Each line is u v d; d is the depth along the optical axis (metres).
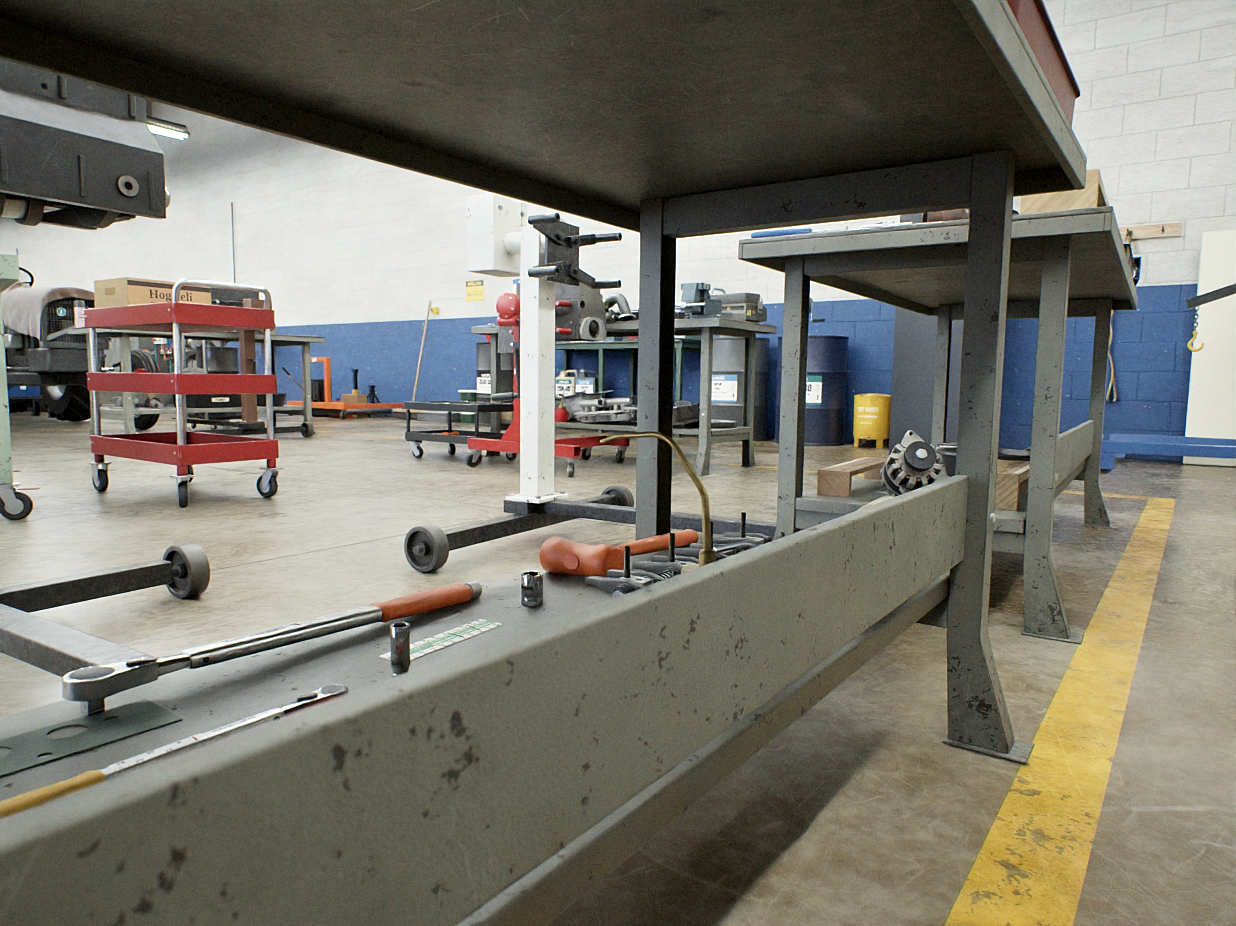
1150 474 4.742
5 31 0.719
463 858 0.367
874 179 1.184
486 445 4.566
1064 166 1.036
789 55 0.776
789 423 1.939
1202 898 0.825
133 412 5.881
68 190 1.231
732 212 1.320
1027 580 1.678
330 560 2.275
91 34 0.749
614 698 0.457
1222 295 4.736
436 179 9.572
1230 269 5.220
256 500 3.334
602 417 4.919
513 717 0.388
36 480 3.854
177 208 13.072
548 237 2.371
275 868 0.290
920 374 5.601
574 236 2.472
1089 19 5.676
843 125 0.987
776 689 0.641
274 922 0.291
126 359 5.819
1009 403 6.156
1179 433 5.551
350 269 10.628
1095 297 2.899
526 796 0.400
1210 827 0.958
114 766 0.547
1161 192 5.510
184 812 0.262
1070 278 2.387
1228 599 1.984
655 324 1.417
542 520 2.568
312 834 0.301
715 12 0.688
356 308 10.616
